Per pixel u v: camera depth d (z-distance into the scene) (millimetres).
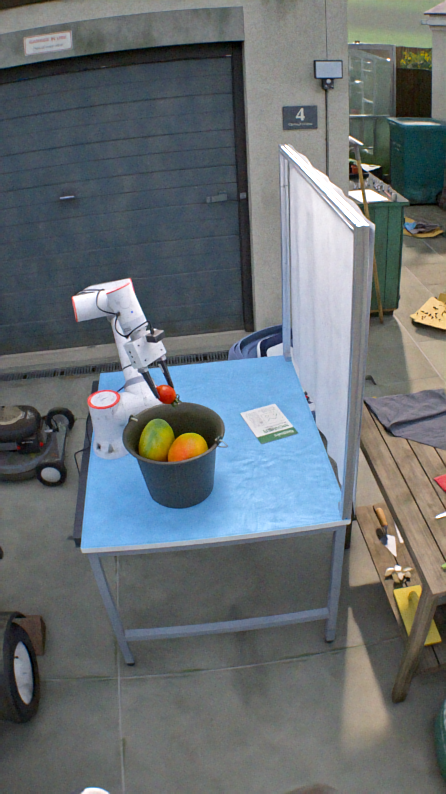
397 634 2209
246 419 2333
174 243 4143
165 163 3875
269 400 2446
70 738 1806
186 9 3272
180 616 2351
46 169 3762
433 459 2029
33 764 1684
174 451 1843
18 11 3098
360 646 2177
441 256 5724
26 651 1978
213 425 1964
